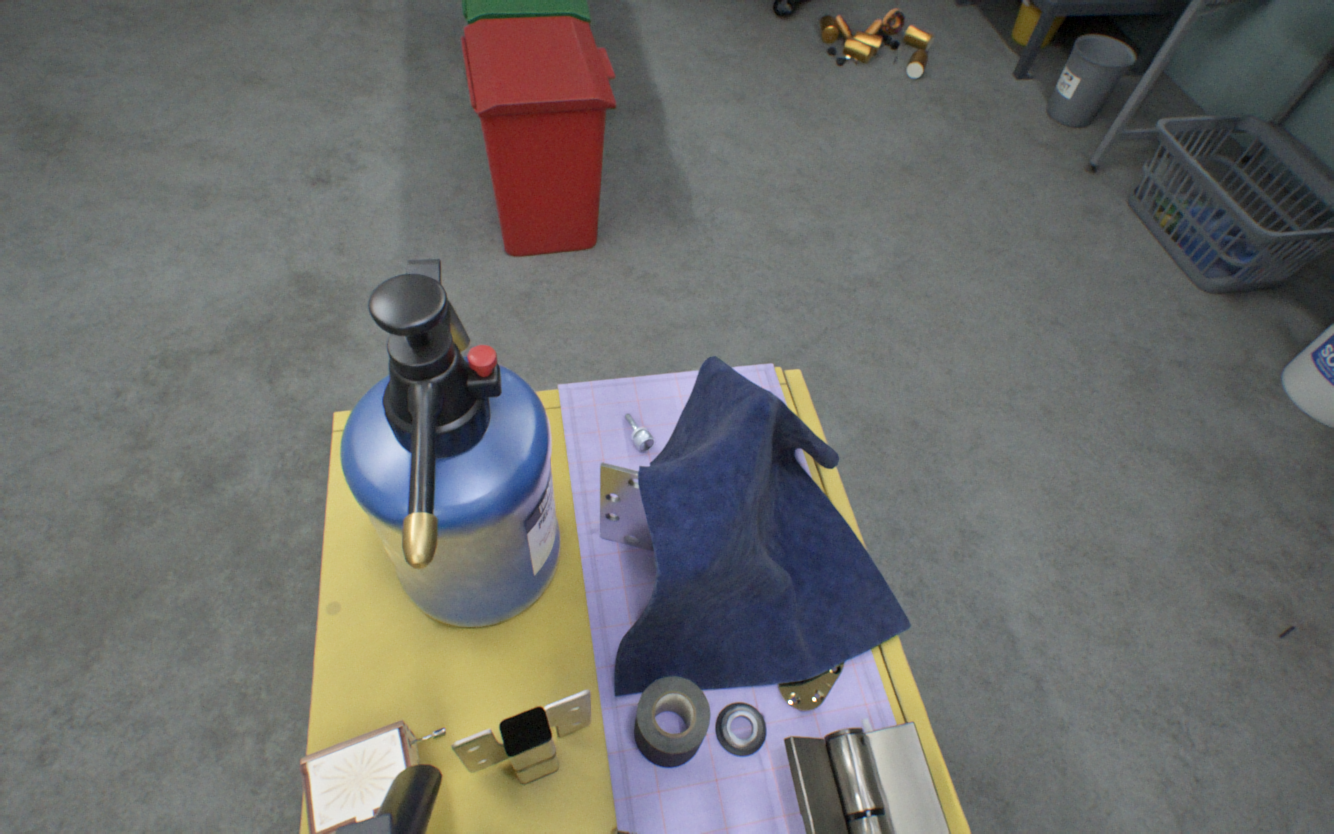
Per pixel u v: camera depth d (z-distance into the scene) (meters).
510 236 2.128
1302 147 2.636
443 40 2.855
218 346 1.915
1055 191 2.633
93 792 1.326
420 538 0.345
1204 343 2.247
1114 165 2.760
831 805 0.497
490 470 0.443
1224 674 1.641
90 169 2.258
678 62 2.910
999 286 2.314
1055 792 1.467
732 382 0.562
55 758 1.352
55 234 2.091
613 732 0.535
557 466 0.660
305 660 1.484
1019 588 1.717
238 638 1.497
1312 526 1.892
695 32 3.057
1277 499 1.932
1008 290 2.307
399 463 0.438
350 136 2.464
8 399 1.771
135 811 1.314
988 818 1.428
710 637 0.566
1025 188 2.627
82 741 1.370
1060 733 1.534
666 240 2.300
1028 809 1.444
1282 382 2.174
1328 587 1.793
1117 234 2.521
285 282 2.063
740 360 2.043
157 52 2.639
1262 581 1.786
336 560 0.592
